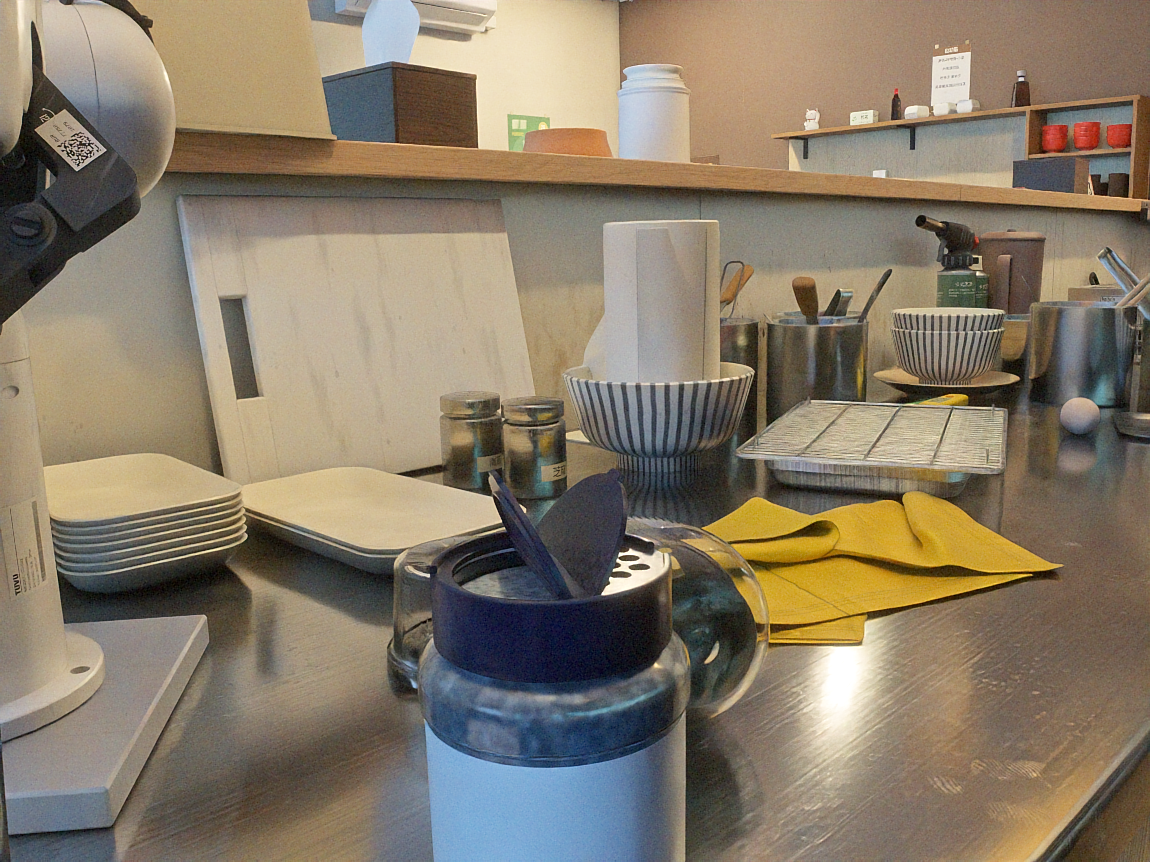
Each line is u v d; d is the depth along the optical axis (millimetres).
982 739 417
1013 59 4806
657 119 1546
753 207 1405
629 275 906
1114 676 472
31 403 426
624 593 244
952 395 1253
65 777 368
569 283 1172
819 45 5576
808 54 5636
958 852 338
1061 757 399
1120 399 1244
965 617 555
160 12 762
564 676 242
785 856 340
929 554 640
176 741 433
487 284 1044
